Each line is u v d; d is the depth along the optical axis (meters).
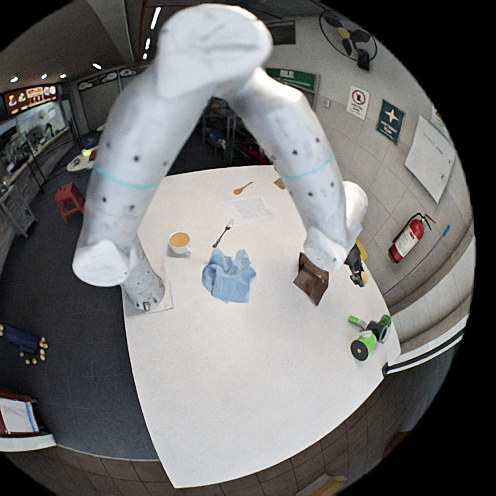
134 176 0.183
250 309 0.634
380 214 0.868
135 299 0.595
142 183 0.197
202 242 0.827
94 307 1.377
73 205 2.296
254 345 0.552
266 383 0.464
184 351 0.552
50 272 1.589
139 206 0.230
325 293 0.644
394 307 0.728
